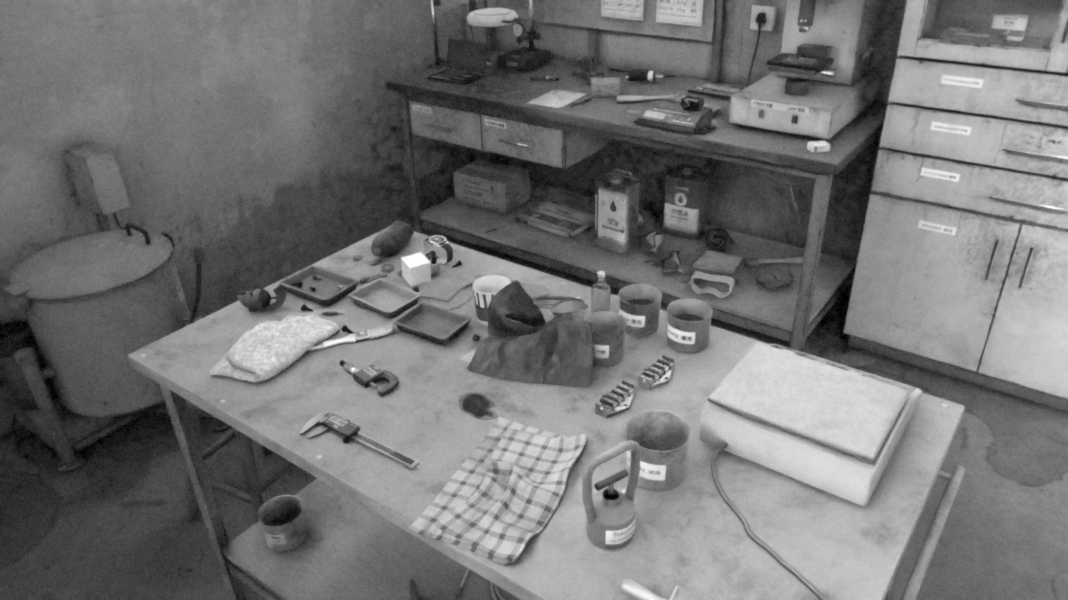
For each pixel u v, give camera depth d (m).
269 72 3.058
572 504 1.199
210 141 2.936
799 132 2.528
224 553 1.874
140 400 2.403
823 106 2.478
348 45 3.328
